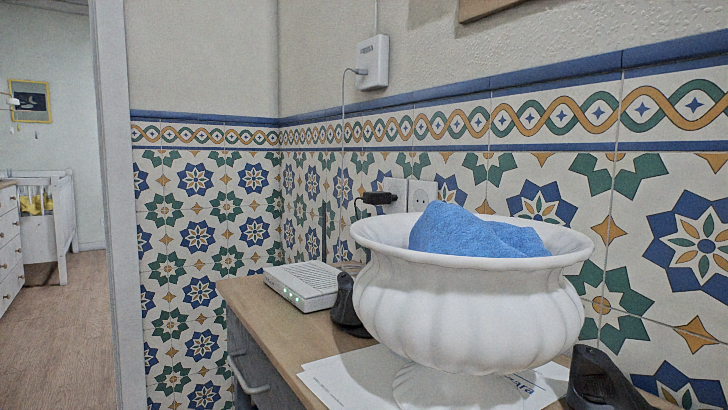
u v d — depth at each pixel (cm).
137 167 125.9
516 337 32.2
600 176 51.2
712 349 42.4
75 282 325.0
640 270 47.8
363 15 96.0
